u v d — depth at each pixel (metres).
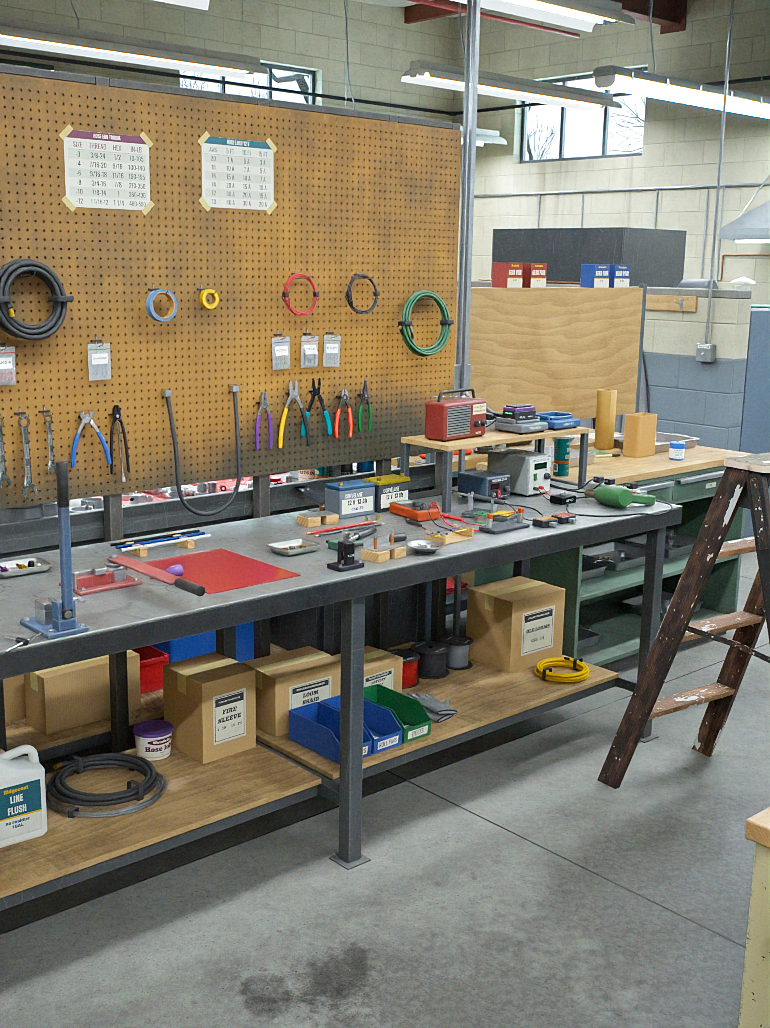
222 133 3.704
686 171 10.446
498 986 2.868
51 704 3.816
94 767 3.503
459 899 3.257
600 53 10.966
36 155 3.313
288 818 3.712
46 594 2.955
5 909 3.166
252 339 3.917
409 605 4.795
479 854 3.508
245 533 3.654
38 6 9.308
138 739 3.573
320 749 3.638
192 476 3.850
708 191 10.293
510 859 3.482
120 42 8.284
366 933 3.084
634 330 5.761
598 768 4.124
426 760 4.165
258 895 3.259
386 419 4.386
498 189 12.123
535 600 4.431
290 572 3.194
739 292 6.749
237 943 3.028
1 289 3.245
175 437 3.722
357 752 3.372
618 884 3.353
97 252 3.488
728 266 10.256
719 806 3.850
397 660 4.120
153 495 4.201
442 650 4.343
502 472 4.371
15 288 3.339
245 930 3.088
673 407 7.171
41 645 2.588
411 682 4.244
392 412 4.400
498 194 12.098
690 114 10.342
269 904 3.215
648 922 3.160
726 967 2.963
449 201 4.410
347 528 3.748
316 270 4.046
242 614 2.949
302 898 3.248
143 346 3.646
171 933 3.068
